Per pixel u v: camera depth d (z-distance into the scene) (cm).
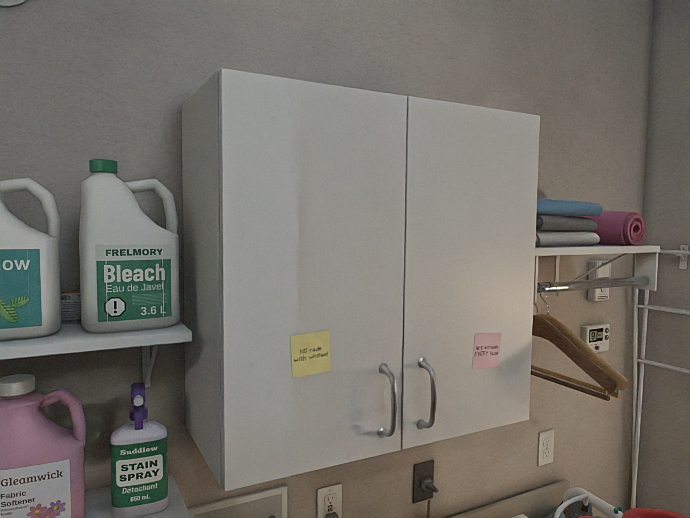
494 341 113.6
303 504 130.6
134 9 104.8
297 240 90.2
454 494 154.1
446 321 107.0
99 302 88.2
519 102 155.6
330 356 94.8
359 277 96.5
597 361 115.4
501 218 112.2
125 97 105.1
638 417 185.2
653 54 182.5
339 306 95.0
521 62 154.9
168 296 93.8
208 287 92.7
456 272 107.3
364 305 97.5
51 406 102.6
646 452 188.3
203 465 117.8
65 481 89.4
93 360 105.6
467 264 108.6
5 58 95.2
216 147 85.4
